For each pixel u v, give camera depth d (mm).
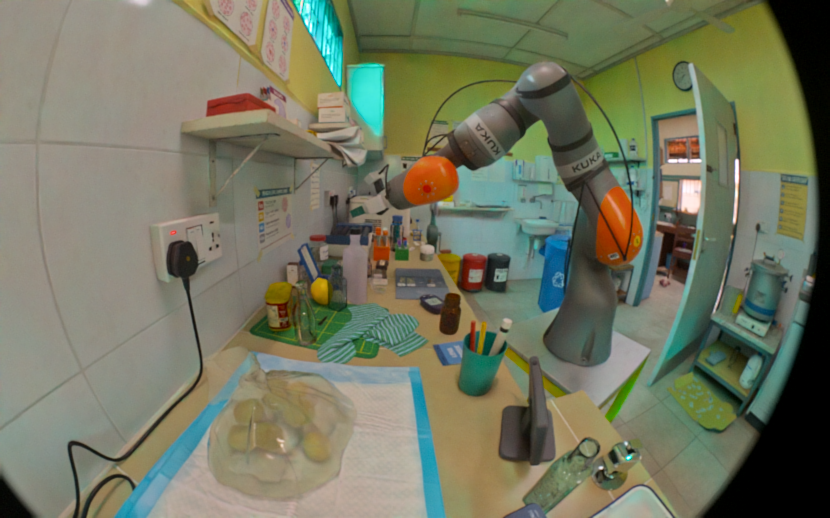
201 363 321
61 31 92
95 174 189
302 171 991
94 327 171
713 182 576
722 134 542
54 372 96
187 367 328
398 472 205
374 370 410
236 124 328
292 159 874
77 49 123
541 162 2636
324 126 1027
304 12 1172
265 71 603
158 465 141
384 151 2908
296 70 861
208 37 355
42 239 118
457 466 207
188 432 213
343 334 517
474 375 325
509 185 2829
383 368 415
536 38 1983
